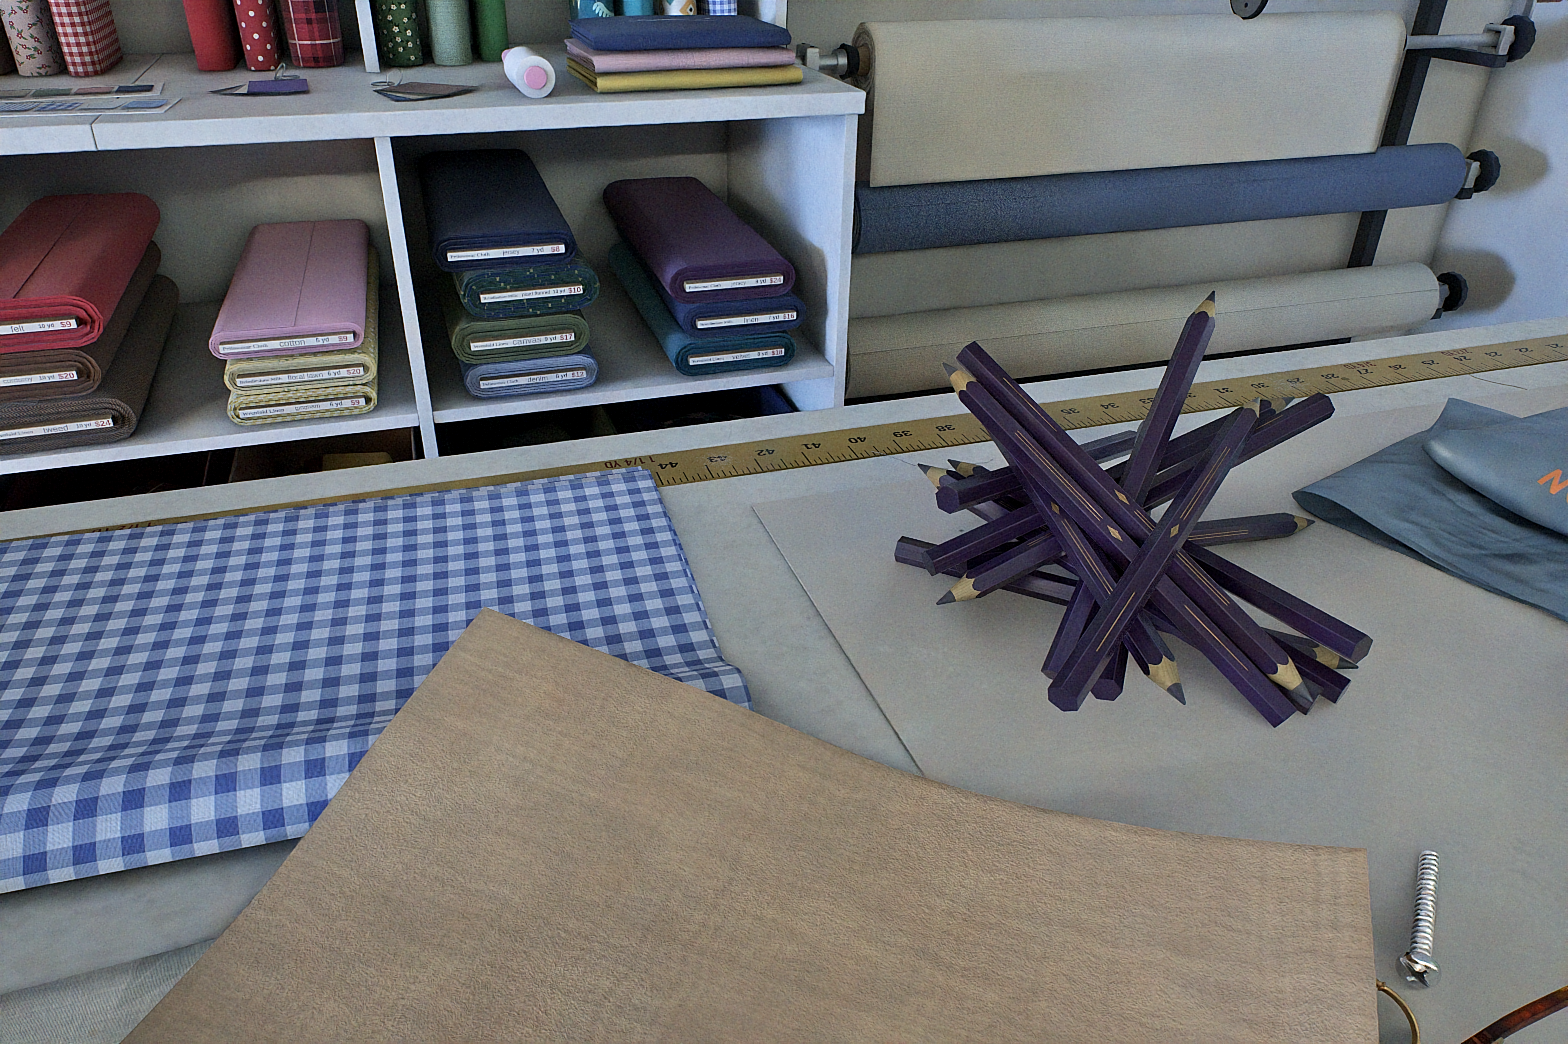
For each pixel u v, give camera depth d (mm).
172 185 1892
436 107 1407
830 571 471
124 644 417
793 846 329
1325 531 505
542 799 334
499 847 321
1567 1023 287
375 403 1583
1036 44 1982
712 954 297
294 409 1543
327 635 423
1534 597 454
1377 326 2492
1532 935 311
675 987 288
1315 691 388
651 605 443
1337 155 2316
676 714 361
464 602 443
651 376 1718
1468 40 2317
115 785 333
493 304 1571
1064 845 329
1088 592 410
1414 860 335
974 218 2077
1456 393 649
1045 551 428
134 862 322
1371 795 359
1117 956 296
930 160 2020
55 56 1592
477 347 1574
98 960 300
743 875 319
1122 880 316
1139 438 436
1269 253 2734
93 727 375
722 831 331
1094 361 2293
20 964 299
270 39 1632
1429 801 357
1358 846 340
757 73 1561
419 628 428
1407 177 2349
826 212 1699
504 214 1606
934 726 385
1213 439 431
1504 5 2602
